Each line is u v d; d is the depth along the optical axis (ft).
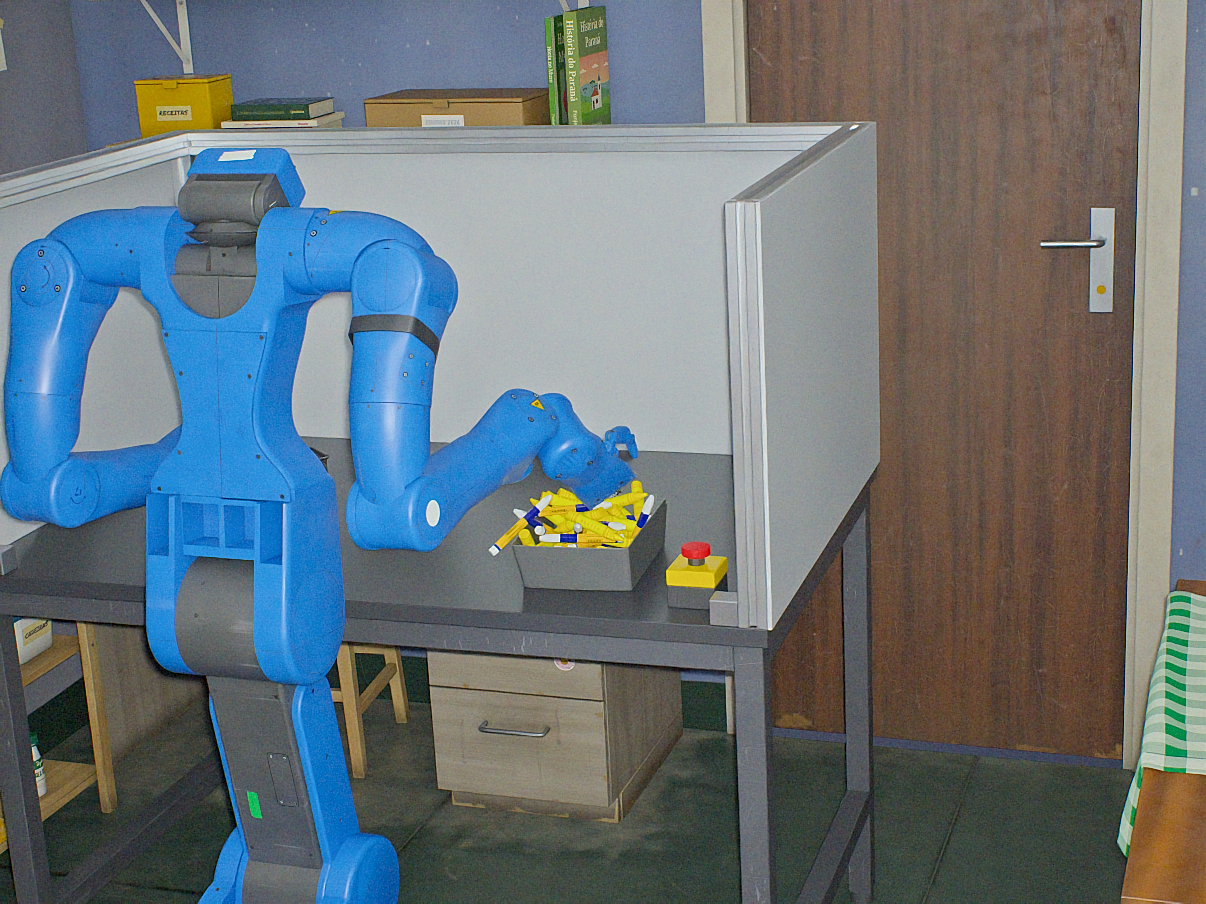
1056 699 12.999
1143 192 11.834
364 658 14.598
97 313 7.914
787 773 13.090
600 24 12.465
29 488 7.849
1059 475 12.571
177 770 13.616
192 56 13.671
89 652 12.709
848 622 10.925
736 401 8.204
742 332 8.142
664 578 9.142
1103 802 12.459
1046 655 12.937
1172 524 12.337
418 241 7.359
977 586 12.960
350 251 7.338
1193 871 6.565
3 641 9.838
